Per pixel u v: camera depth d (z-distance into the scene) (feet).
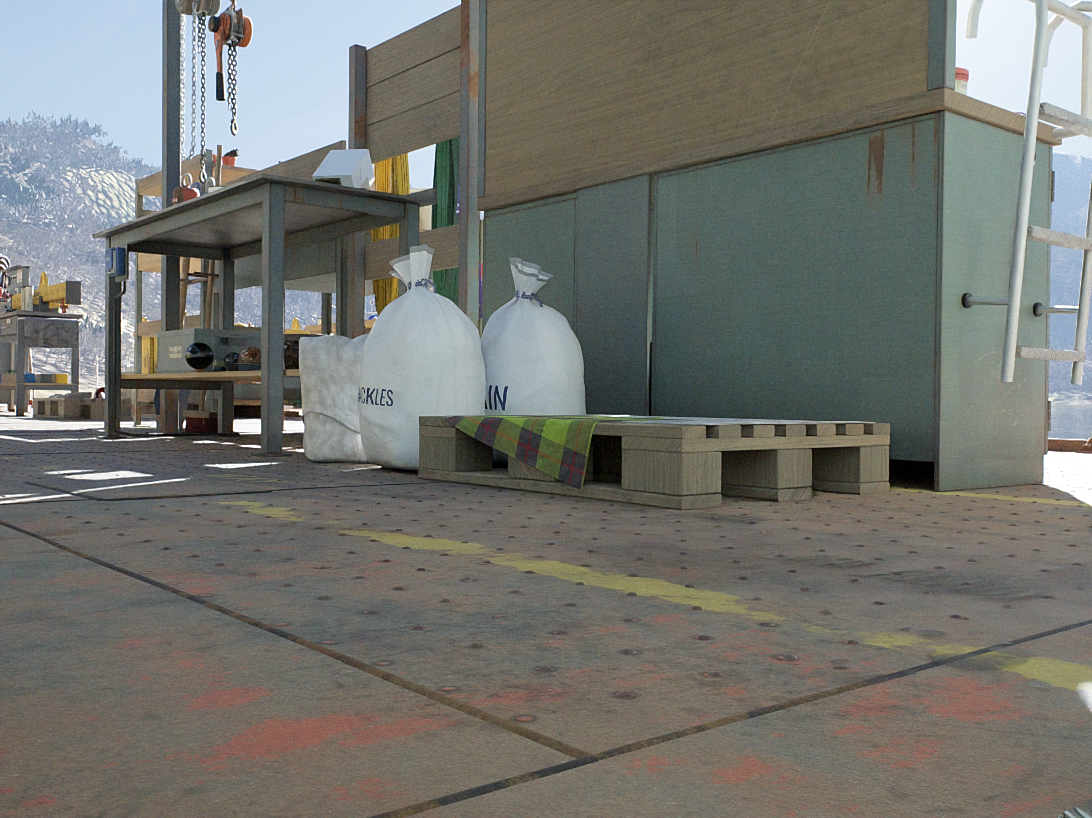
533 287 9.064
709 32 8.585
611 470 7.362
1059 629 2.805
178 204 11.721
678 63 8.847
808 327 7.874
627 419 6.557
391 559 3.900
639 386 9.210
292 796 1.592
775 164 8.120
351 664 2.359
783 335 8.051
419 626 2.730
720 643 2.609
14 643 2.543
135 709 2.022
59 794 1.594
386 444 8.165
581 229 9.810
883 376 7.386
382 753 1.785
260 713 2.002
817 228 7.818
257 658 2.414
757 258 8.248
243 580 3.424
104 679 2.230
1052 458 11.594
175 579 3.436
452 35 11.750
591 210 9.705
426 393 8.065
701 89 8.647
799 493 6.383
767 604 3.116
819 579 3.560
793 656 2.463
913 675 2.325
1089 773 1.728
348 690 2.160
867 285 7.489
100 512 5.341
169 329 14.798
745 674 2.317
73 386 27.523
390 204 11.139
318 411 9.400
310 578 3.472
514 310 9.025
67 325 27.089
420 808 1.536
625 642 2.606
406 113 12.481
